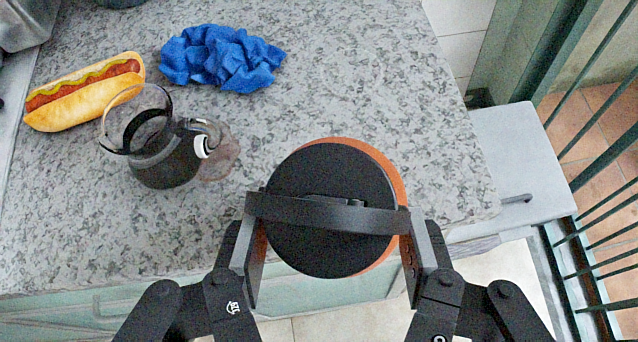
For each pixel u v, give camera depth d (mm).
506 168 767
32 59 492
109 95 402
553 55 897
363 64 421
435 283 121
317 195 140
